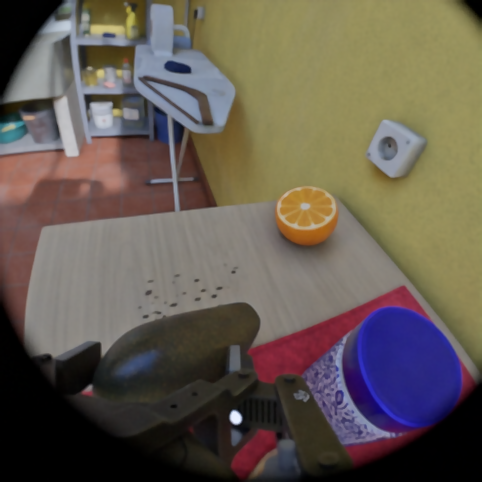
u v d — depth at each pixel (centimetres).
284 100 72.3
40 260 28.2
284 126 73.9
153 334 12.1
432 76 33.7
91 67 186.6
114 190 160.6
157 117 206.5
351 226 47.1
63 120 159.4
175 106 66.8
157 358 11.0
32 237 118.6
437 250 36.1
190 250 35.1
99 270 29.5
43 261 28.2
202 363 12.2
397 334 16.1
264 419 8.5
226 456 7.0
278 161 79.4
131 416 5.2
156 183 175.3
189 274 32.2
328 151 57.2
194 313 14.9
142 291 28.9
